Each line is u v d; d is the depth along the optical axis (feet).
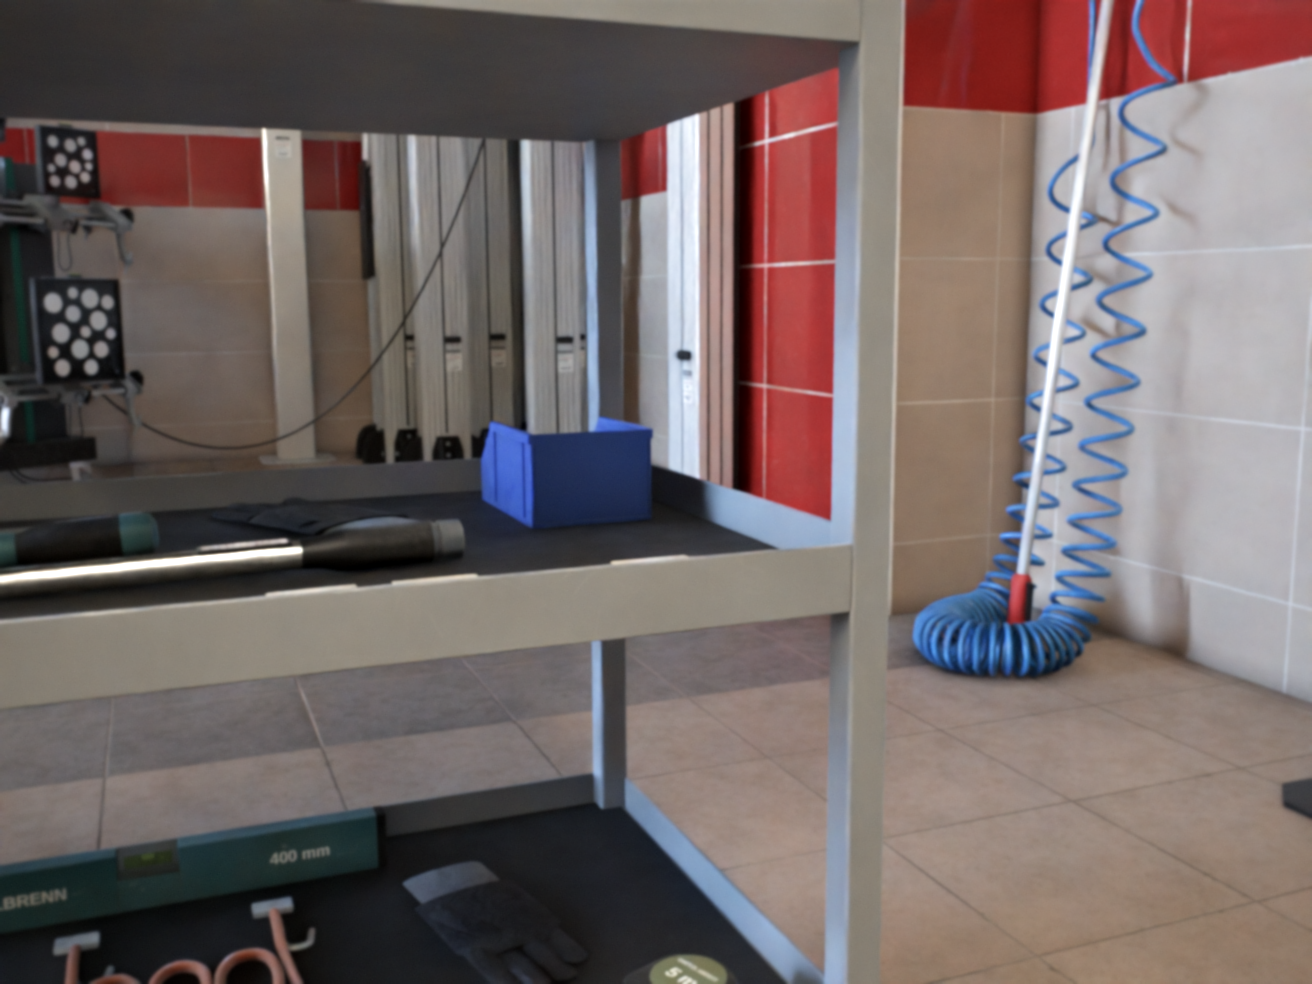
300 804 5.533
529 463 3.196
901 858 4.967
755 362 10.368
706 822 5.318
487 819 4.033
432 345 15.593
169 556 2.560
